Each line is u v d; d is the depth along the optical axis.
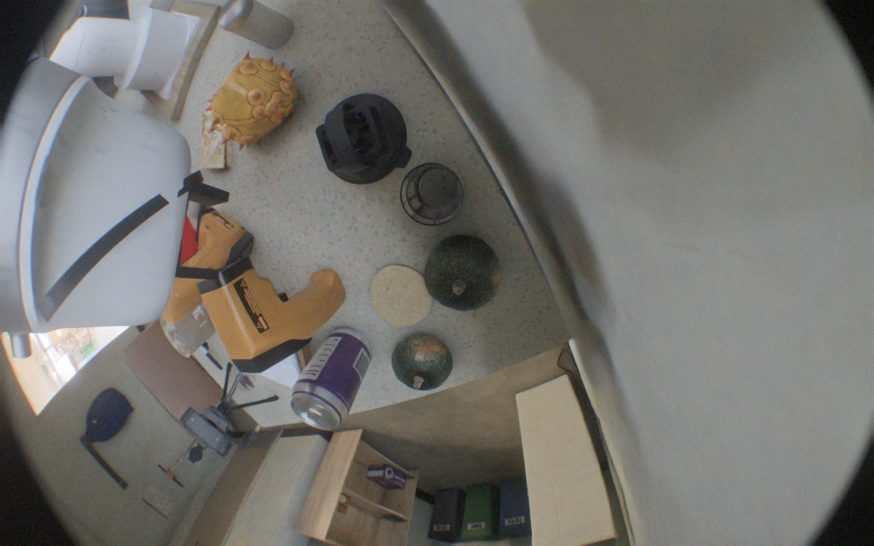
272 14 0.140
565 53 0.051
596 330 0.229
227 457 1.801
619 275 0.105
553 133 0.099
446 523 1.668
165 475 1.099
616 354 0.173
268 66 0.157
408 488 1.713
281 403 0.426
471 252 0.222
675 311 0.061
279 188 0.253
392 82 0.205
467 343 0.312
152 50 0.106
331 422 0.223
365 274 0.286
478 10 0.075
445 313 0.297
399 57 0.194
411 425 1.567
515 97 0.116
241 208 0.266
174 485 1.119
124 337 1.430
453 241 0.229
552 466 0.853
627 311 0.112
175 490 1.087
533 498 0.762
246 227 0.276
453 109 0.213
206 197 0.077
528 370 1.279
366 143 0.203
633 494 0.287
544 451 0.941
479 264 0.220
